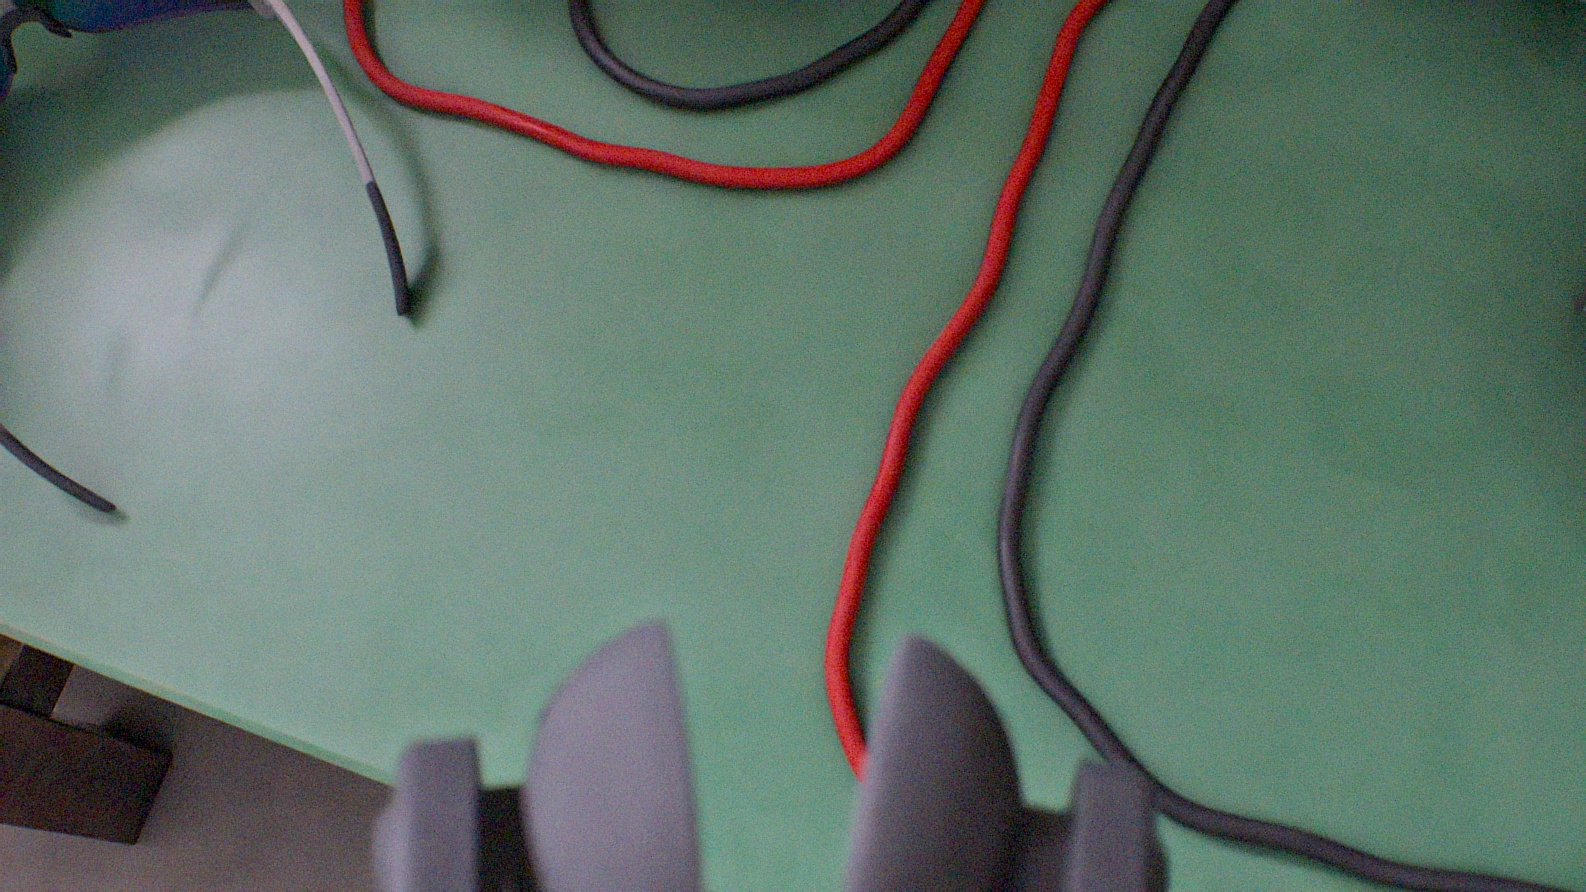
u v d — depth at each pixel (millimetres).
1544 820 320
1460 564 342
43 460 383
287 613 362
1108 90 394
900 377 370
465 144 406
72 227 408
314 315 391
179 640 362
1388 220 374
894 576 353
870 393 369
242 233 402
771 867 332
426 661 355
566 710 112
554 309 385
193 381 387
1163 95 386
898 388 369
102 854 969
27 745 820
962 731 108
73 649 364
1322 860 318
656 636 114
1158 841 115
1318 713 333
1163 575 347
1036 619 346
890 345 374
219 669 359
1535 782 323
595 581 359
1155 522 352
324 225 400
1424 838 321
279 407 382
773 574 355
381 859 110
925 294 378
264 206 404
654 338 380
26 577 372
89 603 368
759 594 354
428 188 402
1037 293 375
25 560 374
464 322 386
